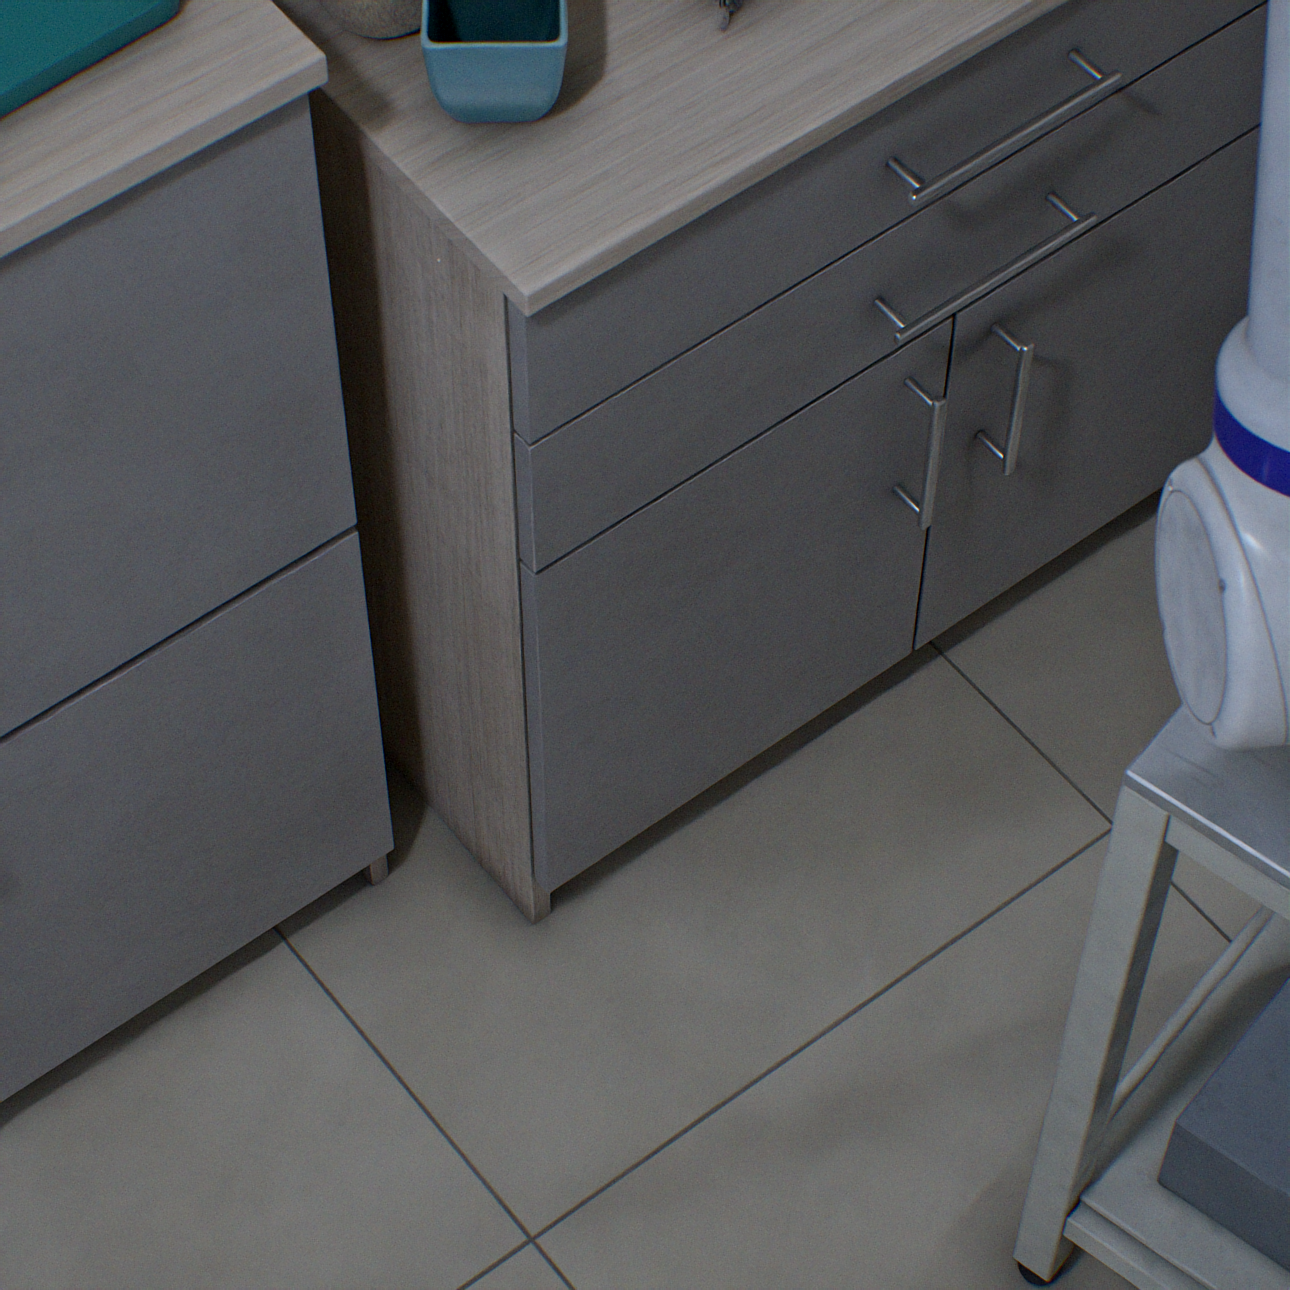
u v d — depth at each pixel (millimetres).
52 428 2003
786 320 2250
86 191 1857
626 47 2120
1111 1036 2174
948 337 2417
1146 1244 2386
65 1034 2519
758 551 2456
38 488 2035
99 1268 2527
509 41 2099
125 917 2457
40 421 1991
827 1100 2610
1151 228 2507
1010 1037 2642
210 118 1883
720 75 2107
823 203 2176
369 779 2551
